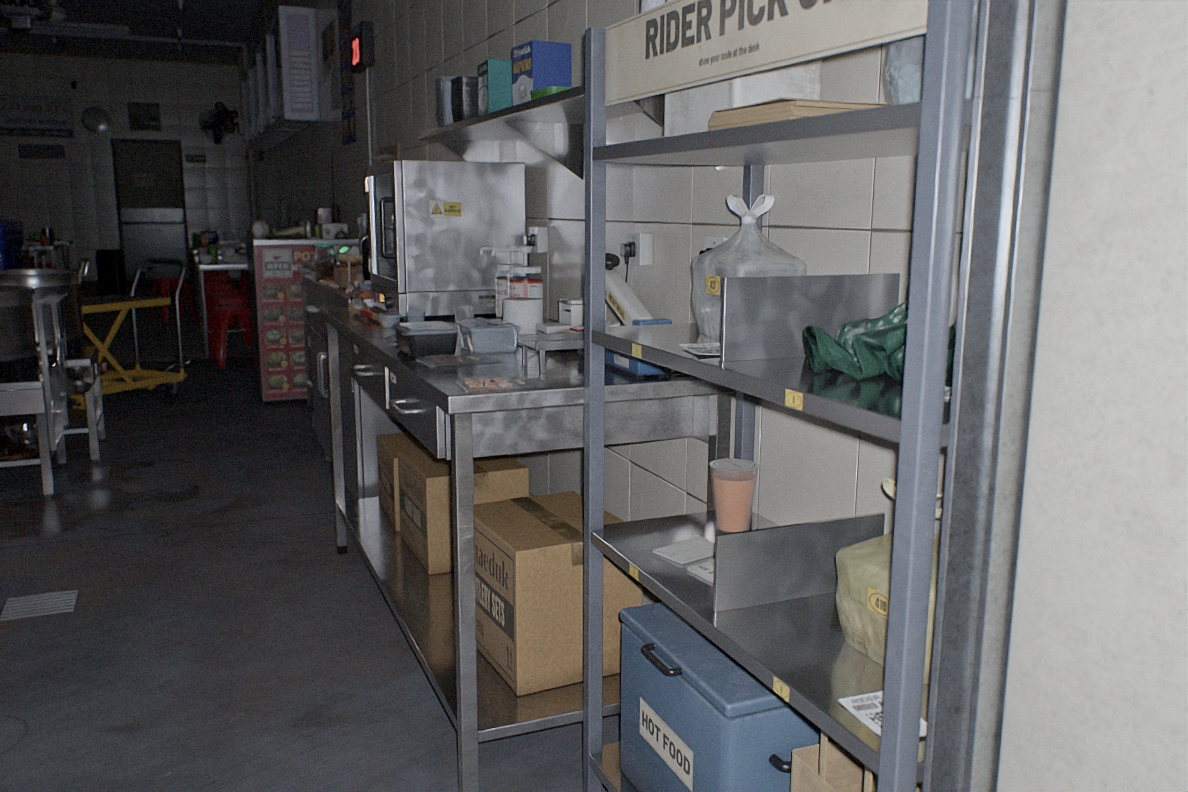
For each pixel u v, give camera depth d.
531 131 2.628
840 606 1.508
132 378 6.414
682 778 1.635
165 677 2.552
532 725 1.985
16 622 2.885
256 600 3.054
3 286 4.203
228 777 2.107
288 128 8.115
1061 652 0.925
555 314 2.978
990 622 0.976
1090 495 0.883
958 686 1.055
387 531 3.135
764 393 1.264
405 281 2.950
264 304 5.918
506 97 2.851
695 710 1.575
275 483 4.344
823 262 1.724
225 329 7.403
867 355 1.263
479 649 2.286
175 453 4.863
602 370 1.808
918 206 0.976
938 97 0.941
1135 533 0.843
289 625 2.873
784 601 1.526
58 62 14.056
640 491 2.497
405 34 4.555
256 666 2.616
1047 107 0.889
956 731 1.066
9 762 2.160
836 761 1.477
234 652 2.697
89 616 2.929
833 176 1.681
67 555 3.439
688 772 1.613
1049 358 0.914
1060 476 0.912
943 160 0.949
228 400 6.195
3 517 3.854
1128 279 0.833
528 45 2.519
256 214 13.550
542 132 2.640
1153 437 0.821
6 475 4.453
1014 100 0.947
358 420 3.534
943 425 1.010
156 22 11.692
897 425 1.030
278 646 2.735
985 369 0.992
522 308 2.529
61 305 4.306
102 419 5.064
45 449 4.061
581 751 2.214
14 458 4.037
